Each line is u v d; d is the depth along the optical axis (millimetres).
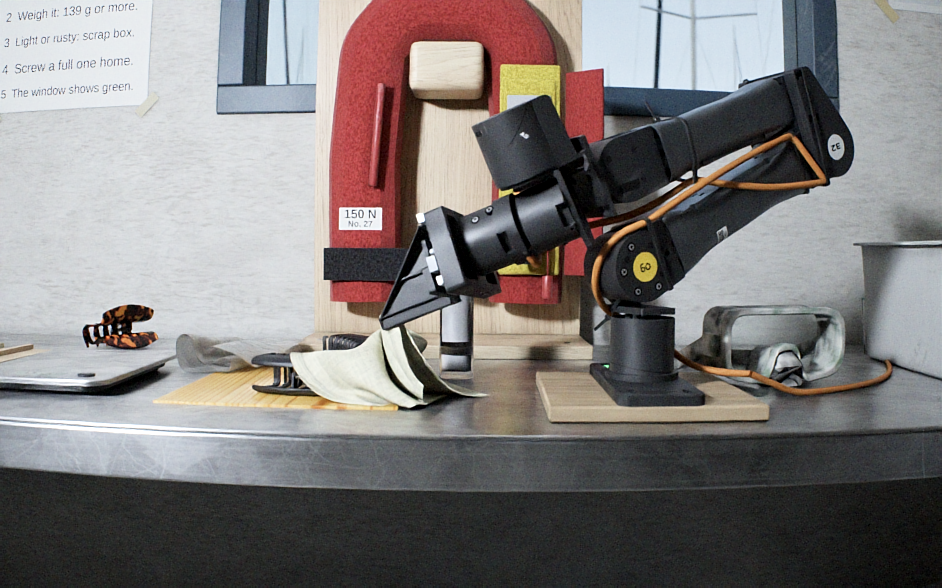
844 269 1184
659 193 1174
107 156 1160
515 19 1051
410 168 1128
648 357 687
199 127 1160
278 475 583
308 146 1164
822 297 1186
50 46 1146
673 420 626
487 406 695
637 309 687
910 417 626
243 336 1179
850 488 1205
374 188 1063
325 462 582
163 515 1193
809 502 1205
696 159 695
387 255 1061
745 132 722
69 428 579
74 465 581
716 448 586
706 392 690
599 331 1185
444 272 645
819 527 1208
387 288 1077
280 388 709
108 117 1157
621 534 1203
